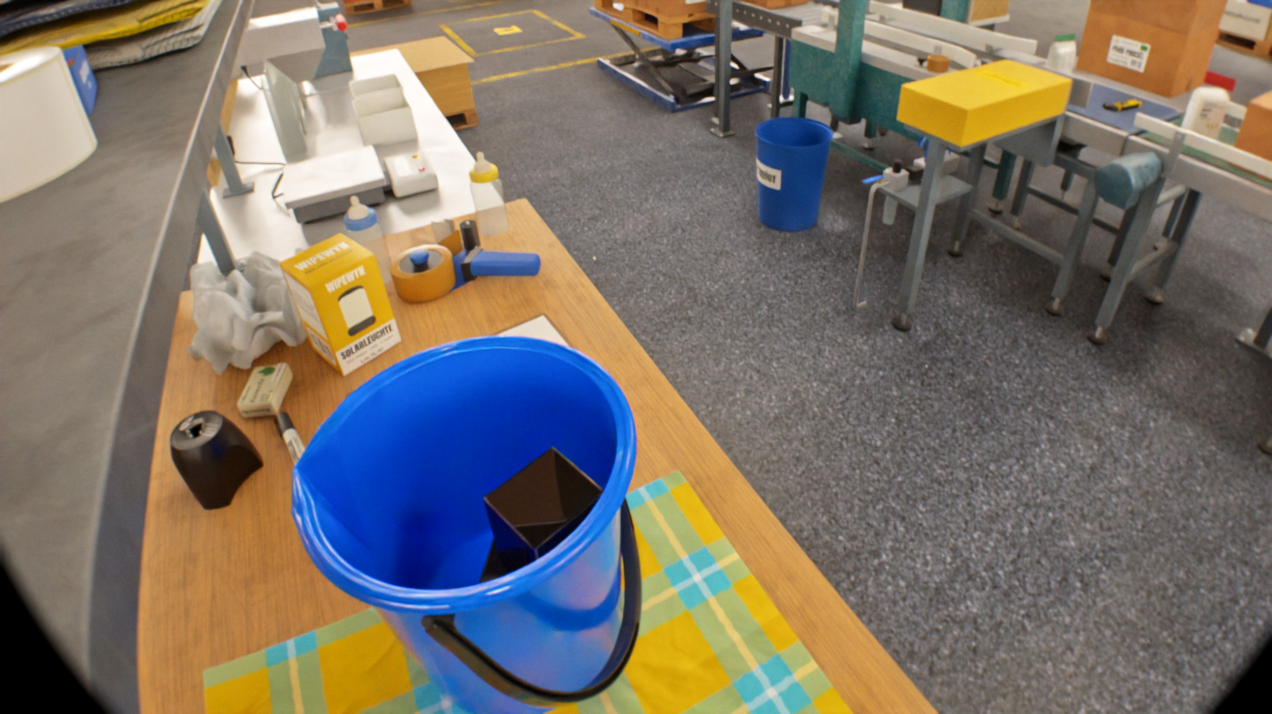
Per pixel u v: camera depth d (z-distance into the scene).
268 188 1.812
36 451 0.152
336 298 0.914
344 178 1.651
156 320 0.220
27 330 0.199
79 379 0.178
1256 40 5.252
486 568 0.574
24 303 0.213
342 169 1.700
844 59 2.778
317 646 0.606
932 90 1.916
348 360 0.959
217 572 0.674
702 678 0.581
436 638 0.394
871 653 0.592
